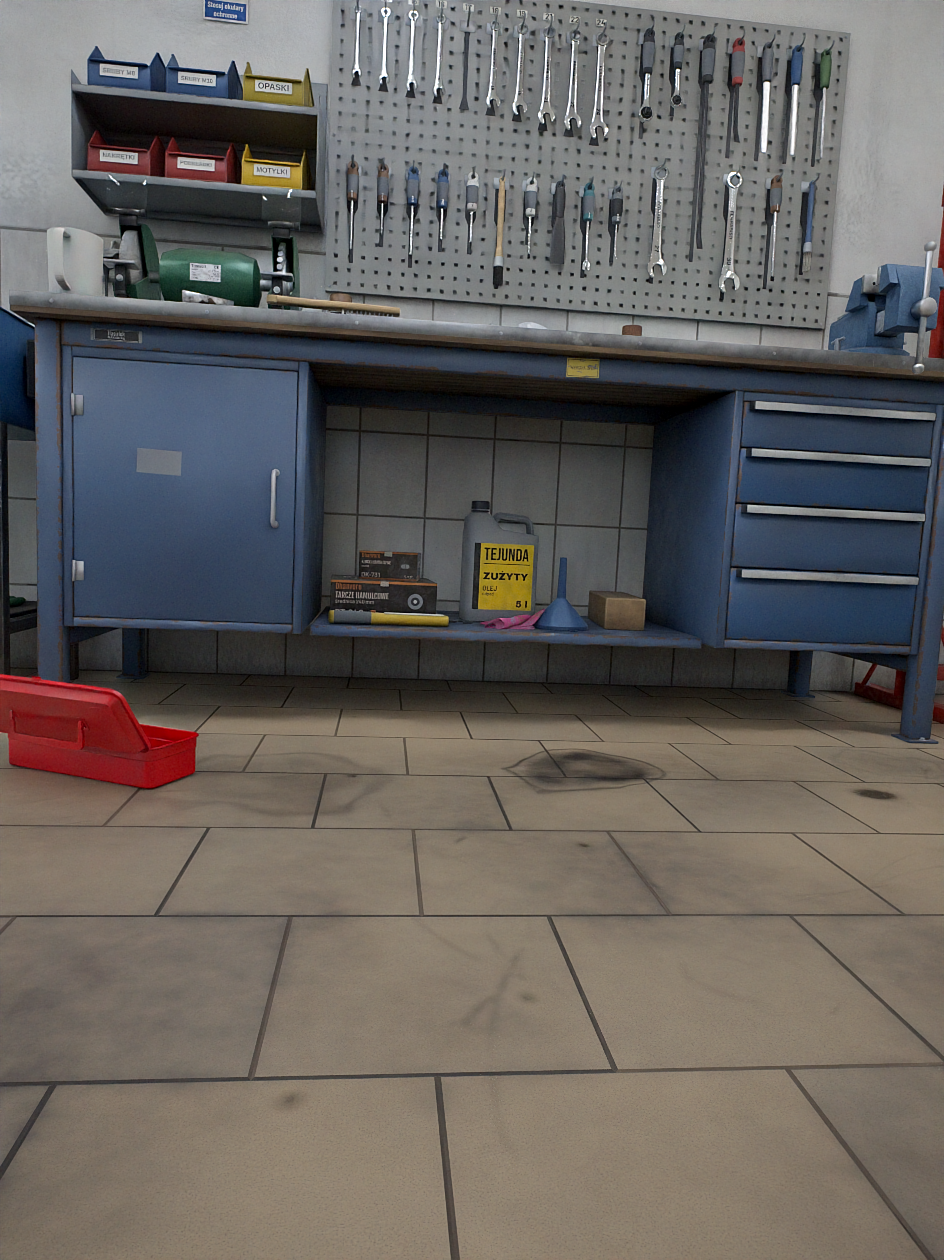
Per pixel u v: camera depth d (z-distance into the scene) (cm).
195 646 244.5
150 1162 56.0
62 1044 68.2
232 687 226.3
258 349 172.8
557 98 235.7
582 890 103.5
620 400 231.6
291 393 174.5
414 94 231.7
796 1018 77.1
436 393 233.2
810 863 116.2
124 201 222.8
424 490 246.2
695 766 165.6
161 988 77.1
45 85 224.2
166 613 176.9
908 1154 60.1
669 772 160.3
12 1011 72.5
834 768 169.2
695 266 244.9
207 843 113.2
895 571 192.4
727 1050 71.6
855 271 252.1
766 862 115.8
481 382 214.8
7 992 75.3
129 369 170.7
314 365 203.0
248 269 196.9
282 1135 59.1
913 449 189.6
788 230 246.5
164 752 136.2
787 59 240.8
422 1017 74.4
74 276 171.0
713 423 196.0
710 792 148.3
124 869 103.4
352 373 210.8
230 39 227.5
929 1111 64.9
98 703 125.3
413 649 251.1
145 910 92.6
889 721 221.1
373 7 228.2
